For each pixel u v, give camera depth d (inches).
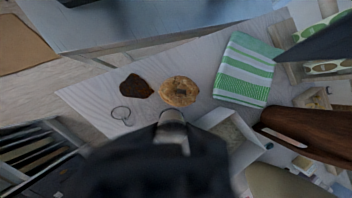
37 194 19.36
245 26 7.41
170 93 5.45
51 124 27.71
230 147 7.55
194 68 6.73
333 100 30.19
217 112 6.64
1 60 25.80
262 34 7.89
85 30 6.55
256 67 7.61
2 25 25.20
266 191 6.19
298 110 6.53
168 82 5.21
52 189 21.22
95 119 5.55
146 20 7.40
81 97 5.29
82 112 5.36
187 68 6.61
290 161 10.50
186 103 5.65
